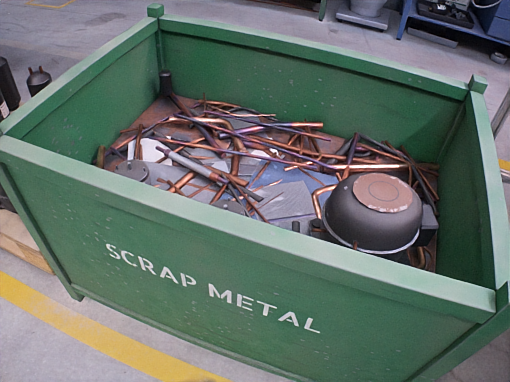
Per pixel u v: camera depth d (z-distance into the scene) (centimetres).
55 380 91.1
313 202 90.7
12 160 63.2
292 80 108.3
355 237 66.1
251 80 113.0
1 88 140.9
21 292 108.4
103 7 276.0
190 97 125.3
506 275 50.7
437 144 105.4
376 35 264.8
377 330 61.4
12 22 254.9
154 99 123.3
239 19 265.6
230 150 99.5
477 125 78.2
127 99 107.9
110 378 93.7
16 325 100.6
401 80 95.0
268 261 57.5
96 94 93.2
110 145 106.4
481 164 69.5
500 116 118.0
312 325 67.4
